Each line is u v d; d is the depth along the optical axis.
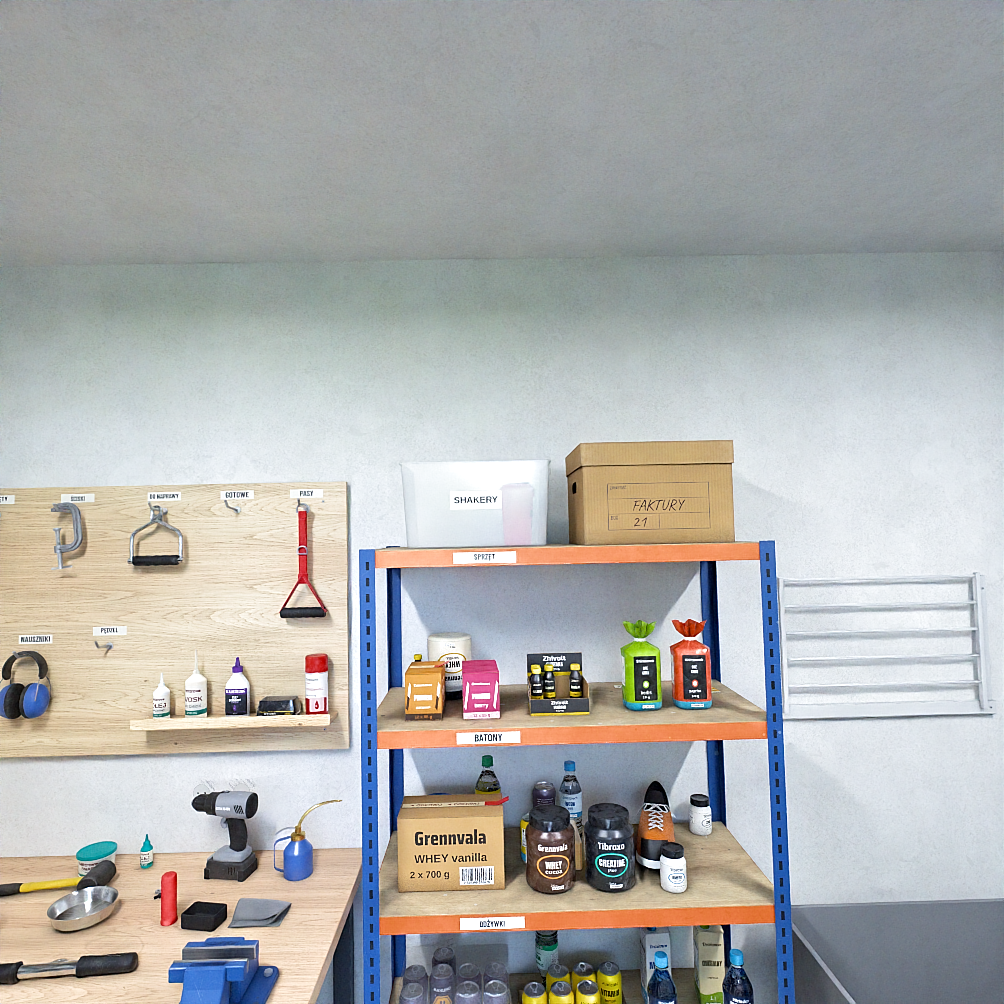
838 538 2.026
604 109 1.342
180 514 1.969
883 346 2.061
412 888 1.611
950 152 1.523
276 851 1.936
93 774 1.956
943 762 1.993
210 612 1.955
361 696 1.535
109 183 1.579
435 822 1.621
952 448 2.046
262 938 1.515
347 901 1.665
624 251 2.027
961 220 1.866
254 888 1.733
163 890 1.575
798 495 2.031
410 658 1.988
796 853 1.972
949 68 1.242
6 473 2.001
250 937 1.520
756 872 1.668
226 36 1.125
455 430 2.028
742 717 1.580
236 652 1.949
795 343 2.057
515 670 1.990
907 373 2.057
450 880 1.613
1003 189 1.697
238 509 1.969
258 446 2.017
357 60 1.189
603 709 1.678
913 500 2.035
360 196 1.665
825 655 2.005
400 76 1.233
